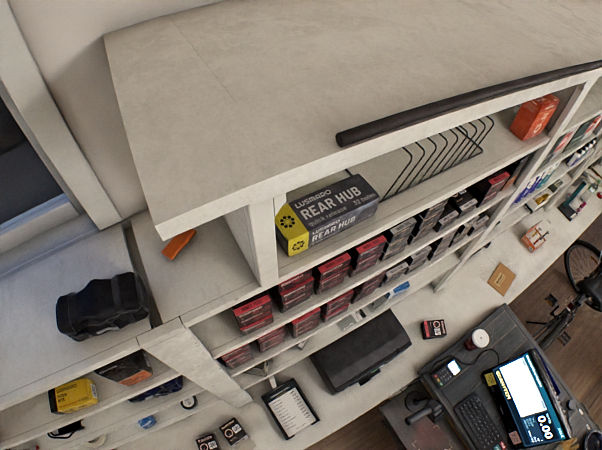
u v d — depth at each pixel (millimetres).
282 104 275
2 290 549
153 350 547
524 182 1053
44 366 476
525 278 1861
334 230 626
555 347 2388
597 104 1041
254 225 424
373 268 878
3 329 504
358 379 1403
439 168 758
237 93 286
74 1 326
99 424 831
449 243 1201
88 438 803
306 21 386
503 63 353
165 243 626
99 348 504
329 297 830
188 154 239
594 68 397
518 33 432
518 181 1048
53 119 419
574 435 1264
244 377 1198
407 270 1122
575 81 384
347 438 2066
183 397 901
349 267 837
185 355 637
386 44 355
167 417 1096
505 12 493
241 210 438
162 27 381
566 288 2707
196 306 557
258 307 685
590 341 2396
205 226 650
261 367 1064
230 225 612
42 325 517
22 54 326
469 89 306
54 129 431
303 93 285
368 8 426
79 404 614
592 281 1655
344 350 1451
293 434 1375
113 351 503
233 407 1457
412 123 266
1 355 476
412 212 684
